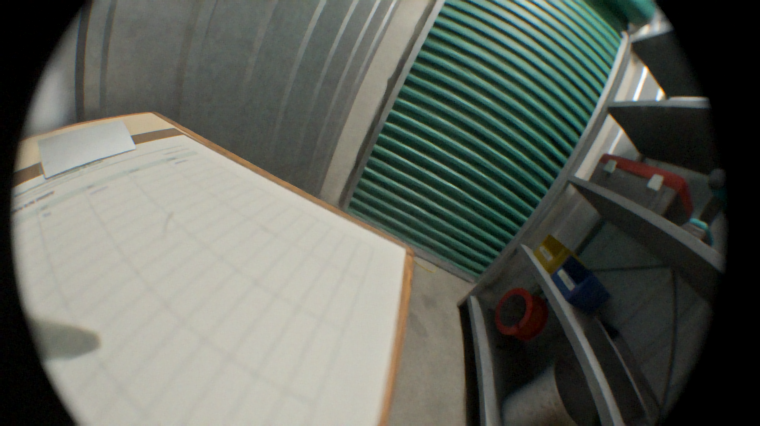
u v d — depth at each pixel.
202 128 0.345
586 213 0.789
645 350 0.227
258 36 0.321
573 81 0.643
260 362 0.058
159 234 0.074
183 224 0.087
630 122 0.371
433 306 0.990
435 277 1.214
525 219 1.059
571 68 0.619
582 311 0.488
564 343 0.598
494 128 0.919
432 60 0.843
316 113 0.797
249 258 0.094
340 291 0.103
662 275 0.270
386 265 0.137
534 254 0.761
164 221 0.081
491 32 0.684
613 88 0.388
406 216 1.262
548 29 0.570
